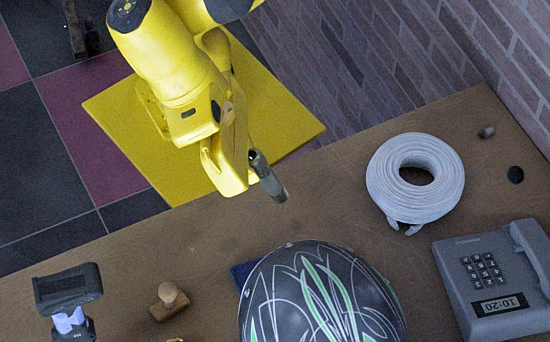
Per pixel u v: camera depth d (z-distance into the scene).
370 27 2.646
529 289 1.900
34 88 3.378
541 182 2.093
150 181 2.155
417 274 1.980
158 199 3.173
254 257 1.991
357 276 1.690
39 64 3.428
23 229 3.109
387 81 2.675
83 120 3.317
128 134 2.213
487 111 2.180
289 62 3.272
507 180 2.093
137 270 1.972
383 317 1.676
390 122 2.160
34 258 3.060
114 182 3.200
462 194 2.074
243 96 1.665
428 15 2.353
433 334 1.917
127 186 3.194
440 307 1.946
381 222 2.037
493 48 2.154
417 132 2.084
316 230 2.025
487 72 2.210
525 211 2.057
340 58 2.893
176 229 2.019
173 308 1.914
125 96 2.264
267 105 2.260
